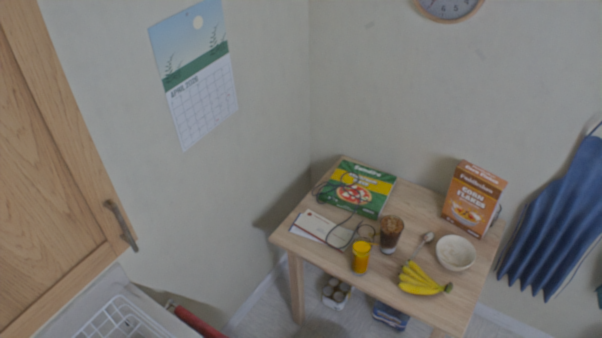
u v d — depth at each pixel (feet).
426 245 5.139
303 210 5.639
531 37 3.928
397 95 5.339
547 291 5.478
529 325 6.392
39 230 2.084
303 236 5.303
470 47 4.386
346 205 5.547
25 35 1.643
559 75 3.974
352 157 6.513
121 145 3.581
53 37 2.679
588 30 3.547
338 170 6.063
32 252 2.087
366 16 4.905
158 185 4.180
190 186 4.633
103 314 3.932
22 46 1.651
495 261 6.031
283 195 6.746
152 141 3.889
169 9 3.463
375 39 5.028
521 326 6.468
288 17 5.021
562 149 4.415
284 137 6.066
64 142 2.019
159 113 3.834
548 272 5.214
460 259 4.935
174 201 4.488
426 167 5.768
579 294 5.416
